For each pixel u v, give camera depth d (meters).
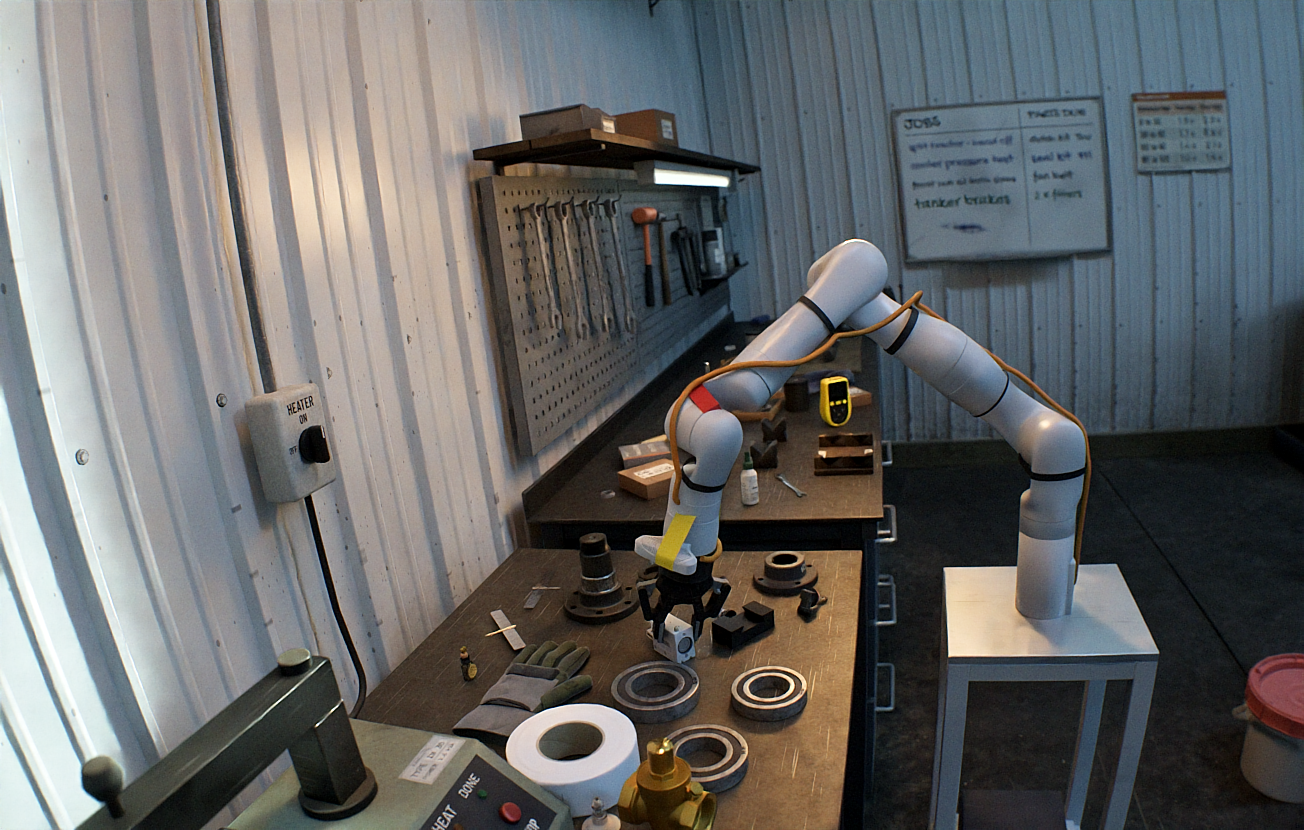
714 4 3.896
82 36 0.734
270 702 0.615
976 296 3.863
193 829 0.507
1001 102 3.546
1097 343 3.708
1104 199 3.498
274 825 0.662
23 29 0.661
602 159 2.015
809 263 4.105
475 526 1.565
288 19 1.071
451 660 1.205
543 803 0.760
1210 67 3.159
